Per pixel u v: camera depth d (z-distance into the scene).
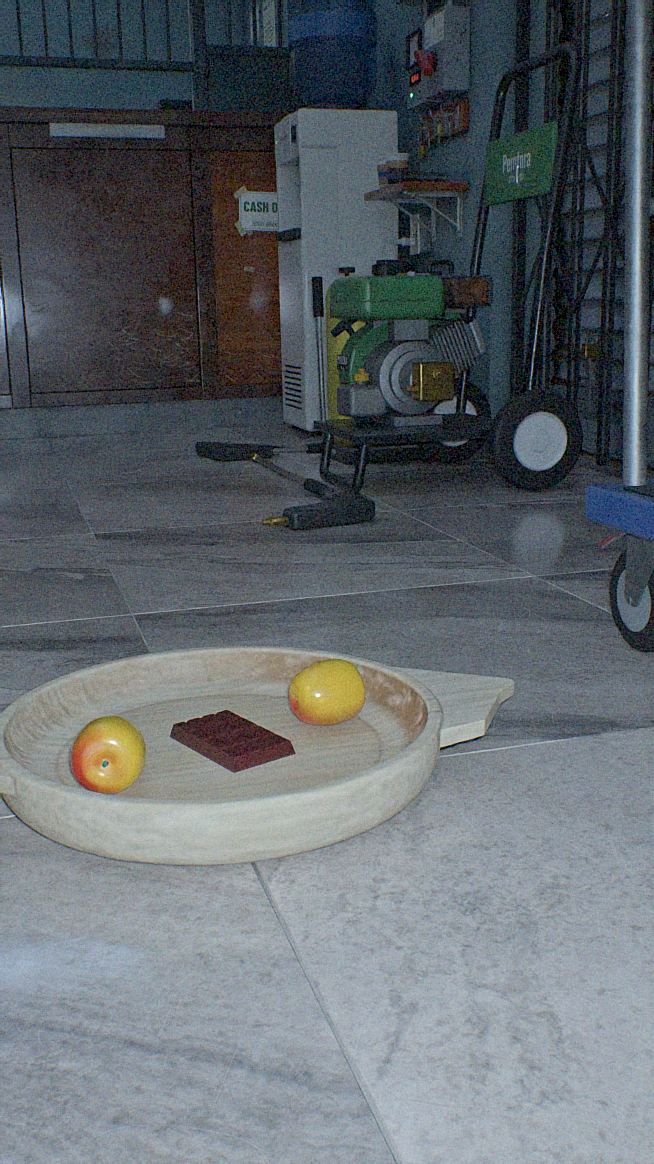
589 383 2.963
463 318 2.484
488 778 0.984
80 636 1.439
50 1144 0.564
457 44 3.033
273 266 3.753
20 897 0.803
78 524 2.188
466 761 1.021
